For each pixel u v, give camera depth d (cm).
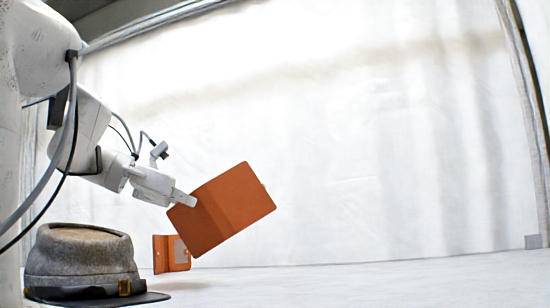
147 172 68.8
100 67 160.8
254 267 123.5
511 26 95.9
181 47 144.3
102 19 240.7
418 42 110.1
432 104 106.9
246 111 131.0
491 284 46.4
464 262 80.8
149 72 149.4
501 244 97.3
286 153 122.8
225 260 127.7
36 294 52.3
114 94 156.2
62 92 64.8
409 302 41.8
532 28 82.8
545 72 81.3
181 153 139.1
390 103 112.5
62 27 37.9
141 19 147.2
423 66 108.9
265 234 123.2
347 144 116.2
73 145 33.8
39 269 53.3
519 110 97.4
